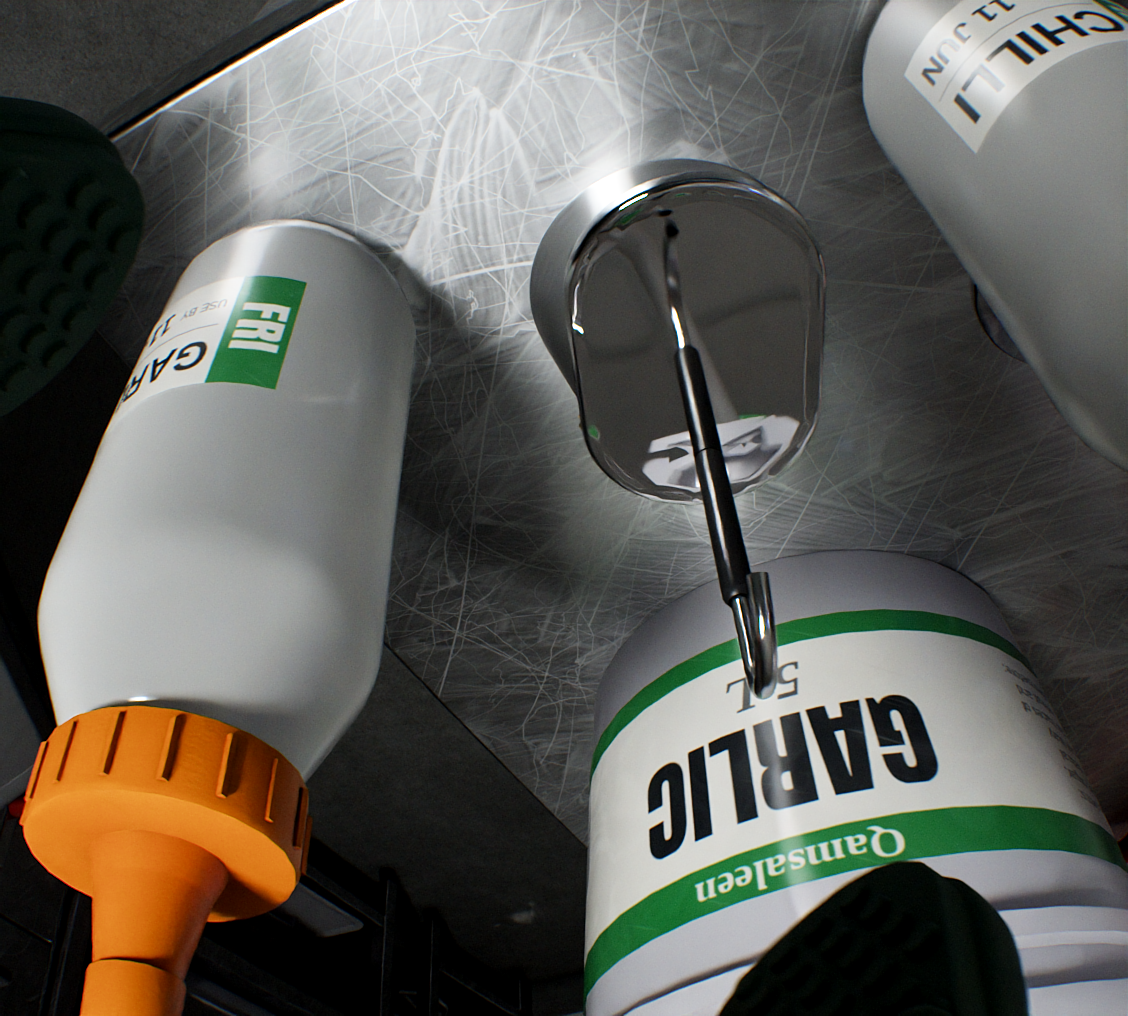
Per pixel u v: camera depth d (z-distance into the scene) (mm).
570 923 2607
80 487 960
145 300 293
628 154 270
